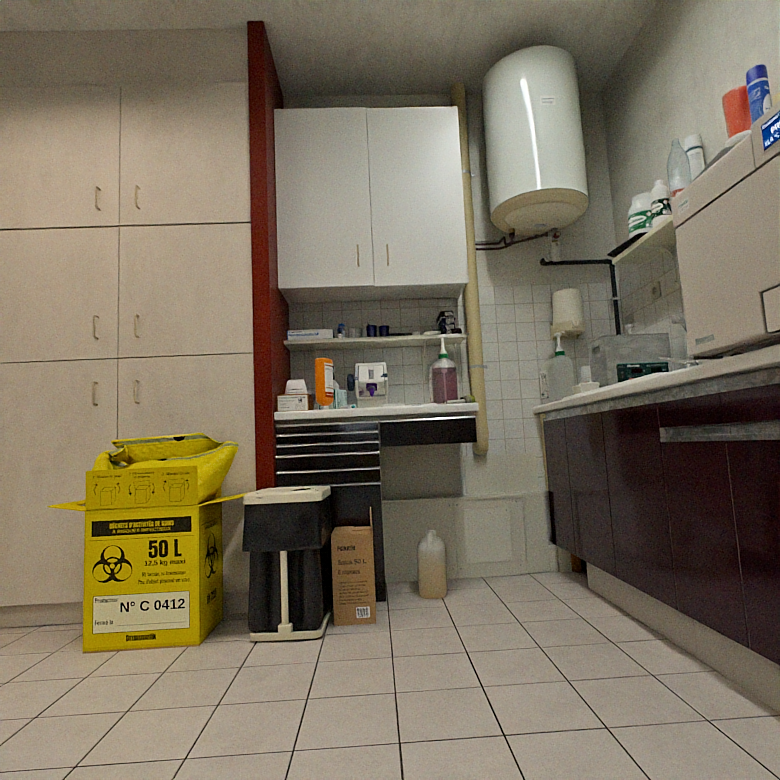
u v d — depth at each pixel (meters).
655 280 2.568
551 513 2.663
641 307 2.710
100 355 2.268
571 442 2.350
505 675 1.508
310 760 1.140
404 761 1.119
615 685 1.415
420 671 1.562
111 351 2.272
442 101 3.030
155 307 2.300
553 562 2.661
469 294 2.811
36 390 2.241
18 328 2.267
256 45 2.441
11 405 2.230
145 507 1.917
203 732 1.277
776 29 1.770
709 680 1.417
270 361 2.278
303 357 2.825
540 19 2.532
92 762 1.173
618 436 1.895
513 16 2.506
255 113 2.403
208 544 2.005
